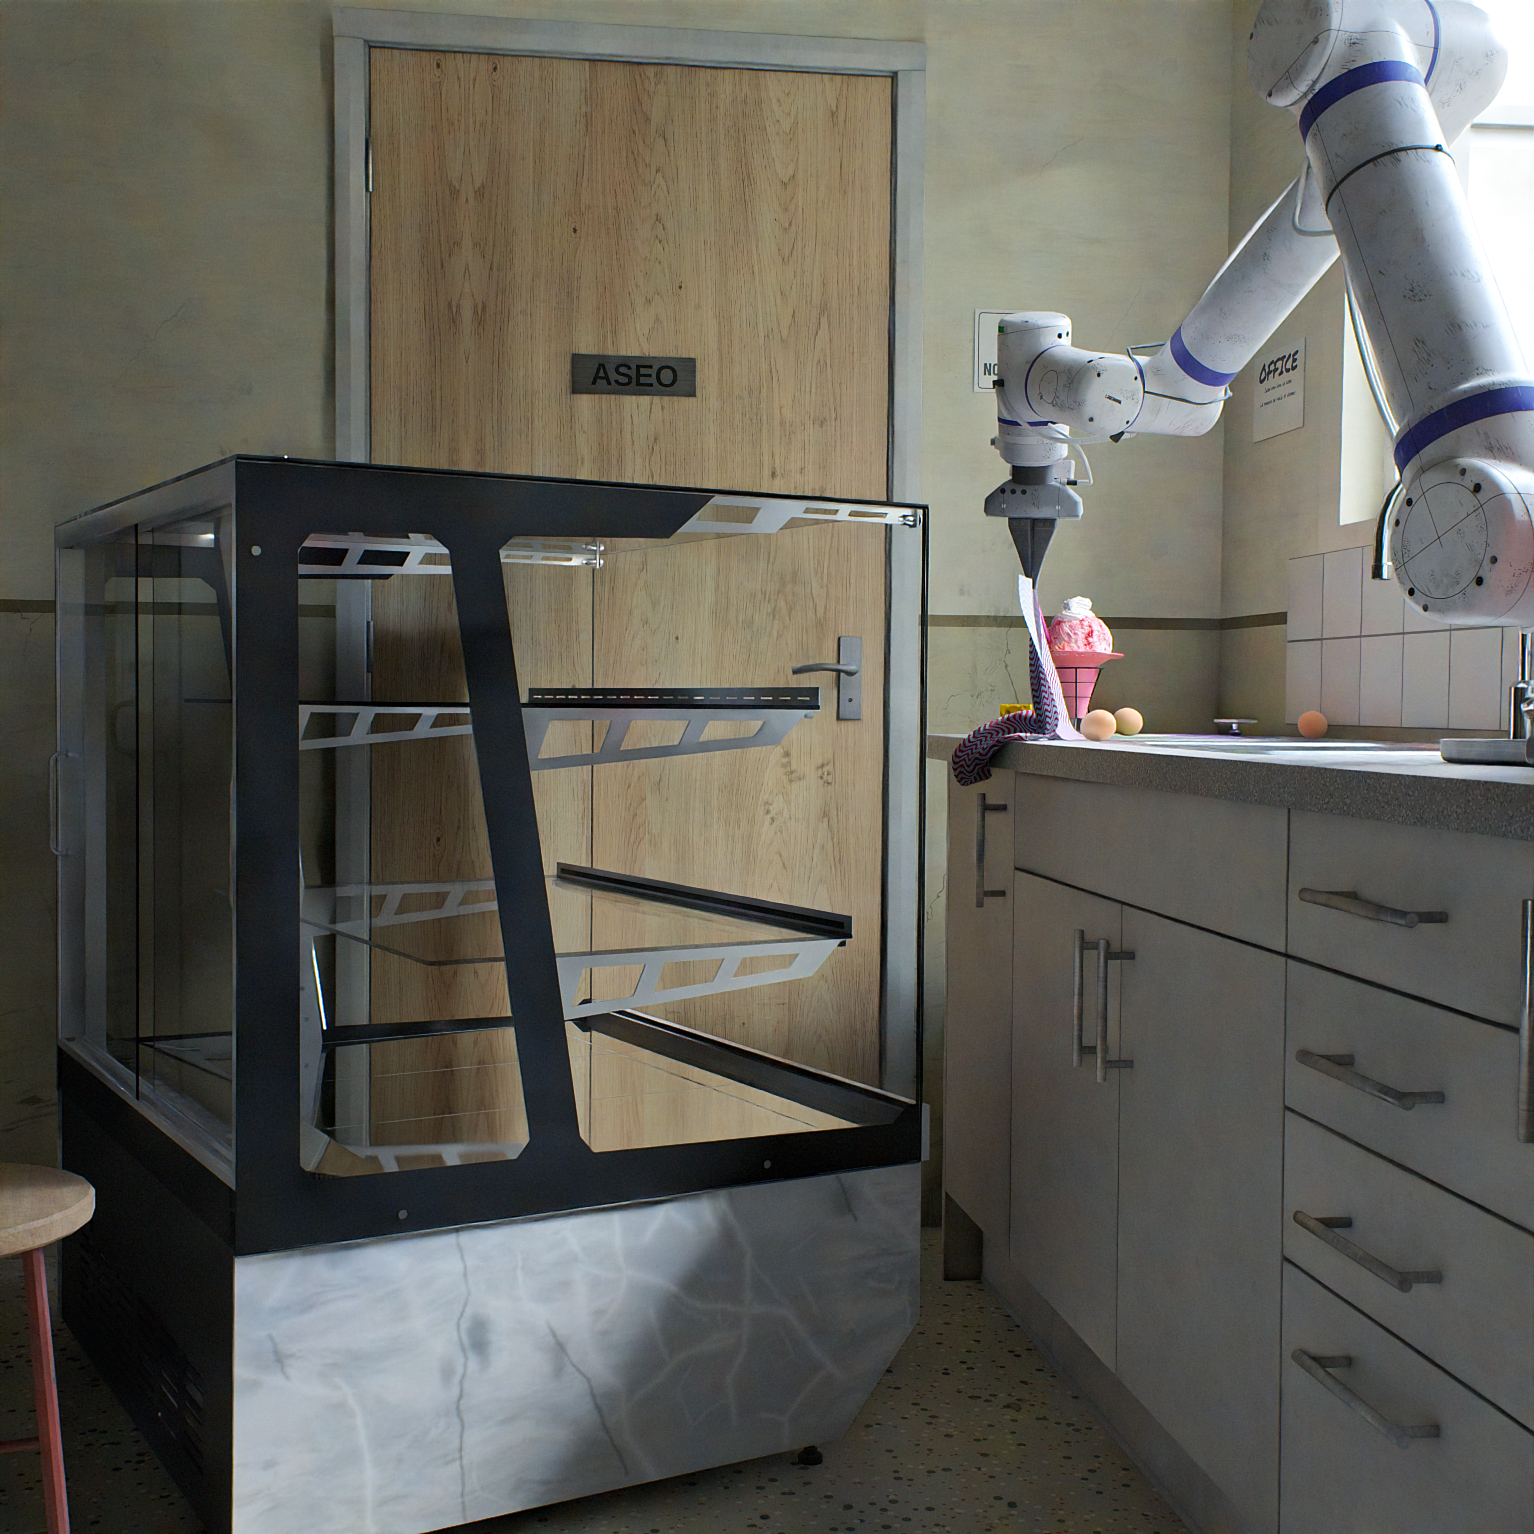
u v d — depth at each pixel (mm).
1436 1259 1549
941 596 3504
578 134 3384
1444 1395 1538
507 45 3350
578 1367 2262
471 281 3368
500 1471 2217
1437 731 2763
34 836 3296
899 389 3468
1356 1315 1691
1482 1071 1478
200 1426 2204
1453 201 1956
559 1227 2244
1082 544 3538
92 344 3281
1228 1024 1980
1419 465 1884
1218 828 2008
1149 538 3556
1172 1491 2328
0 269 3256
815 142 3444
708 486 3439
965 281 3489
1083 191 3514
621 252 3402
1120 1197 2317
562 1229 2246
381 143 3338
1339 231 2016
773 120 3432
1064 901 2543
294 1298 2088
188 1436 2366
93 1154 2708
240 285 3311
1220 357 2483
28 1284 1865
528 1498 2236
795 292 3448
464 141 3357
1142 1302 2239
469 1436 2196
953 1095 3147
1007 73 3486
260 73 3304
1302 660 3210
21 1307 3048
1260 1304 1899
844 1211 2444
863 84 3452
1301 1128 1803
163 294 3294
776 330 3446
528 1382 2231
